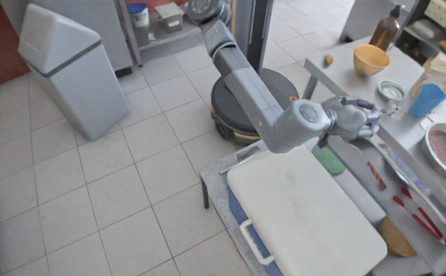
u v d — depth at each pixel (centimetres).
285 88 161.2
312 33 247.4
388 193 85.1
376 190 85.8
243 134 149.2
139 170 153.9
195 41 234.1
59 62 116.6
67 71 123.0
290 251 60.1
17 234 127.4
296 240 61.7
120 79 202.0
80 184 147.3
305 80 204.9
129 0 210.1
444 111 72.2
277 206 66.8
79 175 150.8
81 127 151.5
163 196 144.4
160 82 200.6
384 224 103.3
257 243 74.1
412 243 75.3
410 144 64.3
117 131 171.1
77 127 162.5
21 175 149.2
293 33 246.0
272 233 62.7
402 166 91.0
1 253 120.1
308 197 68.5
